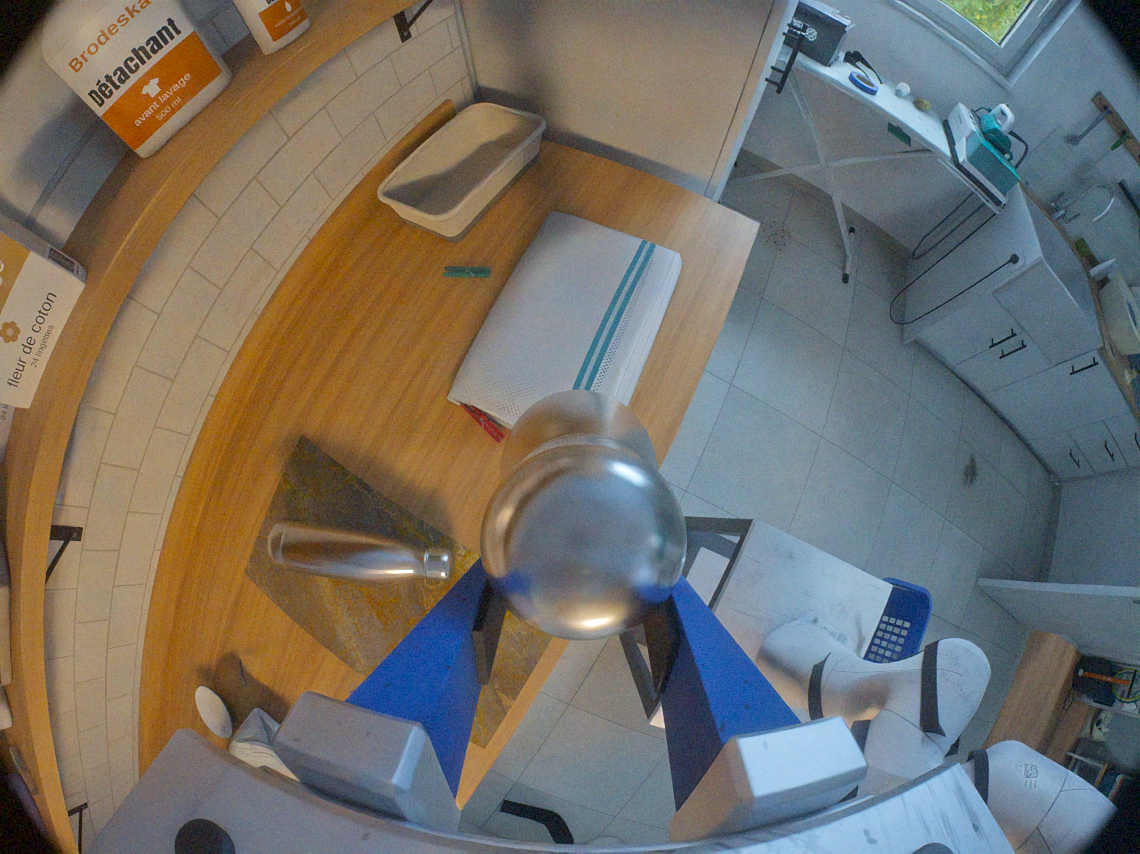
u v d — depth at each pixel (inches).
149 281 10.96
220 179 12.05
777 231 63.39
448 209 22.80
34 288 3.20
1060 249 27.77
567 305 20.89
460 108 25.10
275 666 17.01
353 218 22.14
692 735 2.01
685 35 15.00
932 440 54.64
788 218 64.24
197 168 6.05
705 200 22.99
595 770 45.07
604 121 24.45
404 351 20.92
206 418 17.89
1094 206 18.14
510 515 2.58
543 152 24.05
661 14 14.18
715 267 21.81
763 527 24.52
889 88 30.59
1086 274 24.88
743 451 55.01
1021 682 40.55
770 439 55.31
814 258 62.25
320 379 20.69
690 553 42.59
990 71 18.53
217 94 6.07
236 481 19.44
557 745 46.20
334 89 14.68
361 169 20.76
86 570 10.00
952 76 24.49
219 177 11.93
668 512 2.63
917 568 49.92
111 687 10.81
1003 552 48.93
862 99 29.72
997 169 23.39
